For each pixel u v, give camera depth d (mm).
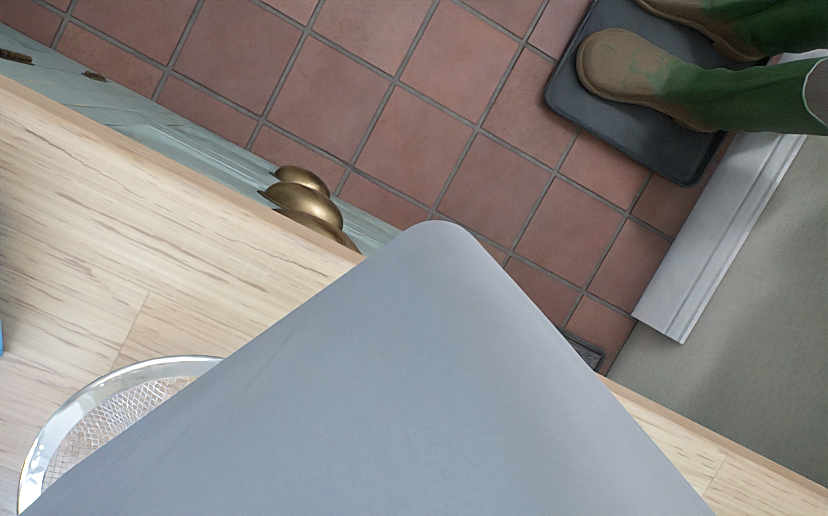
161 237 247
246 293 256
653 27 1172
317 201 611
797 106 872
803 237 1005
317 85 1110
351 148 1138
